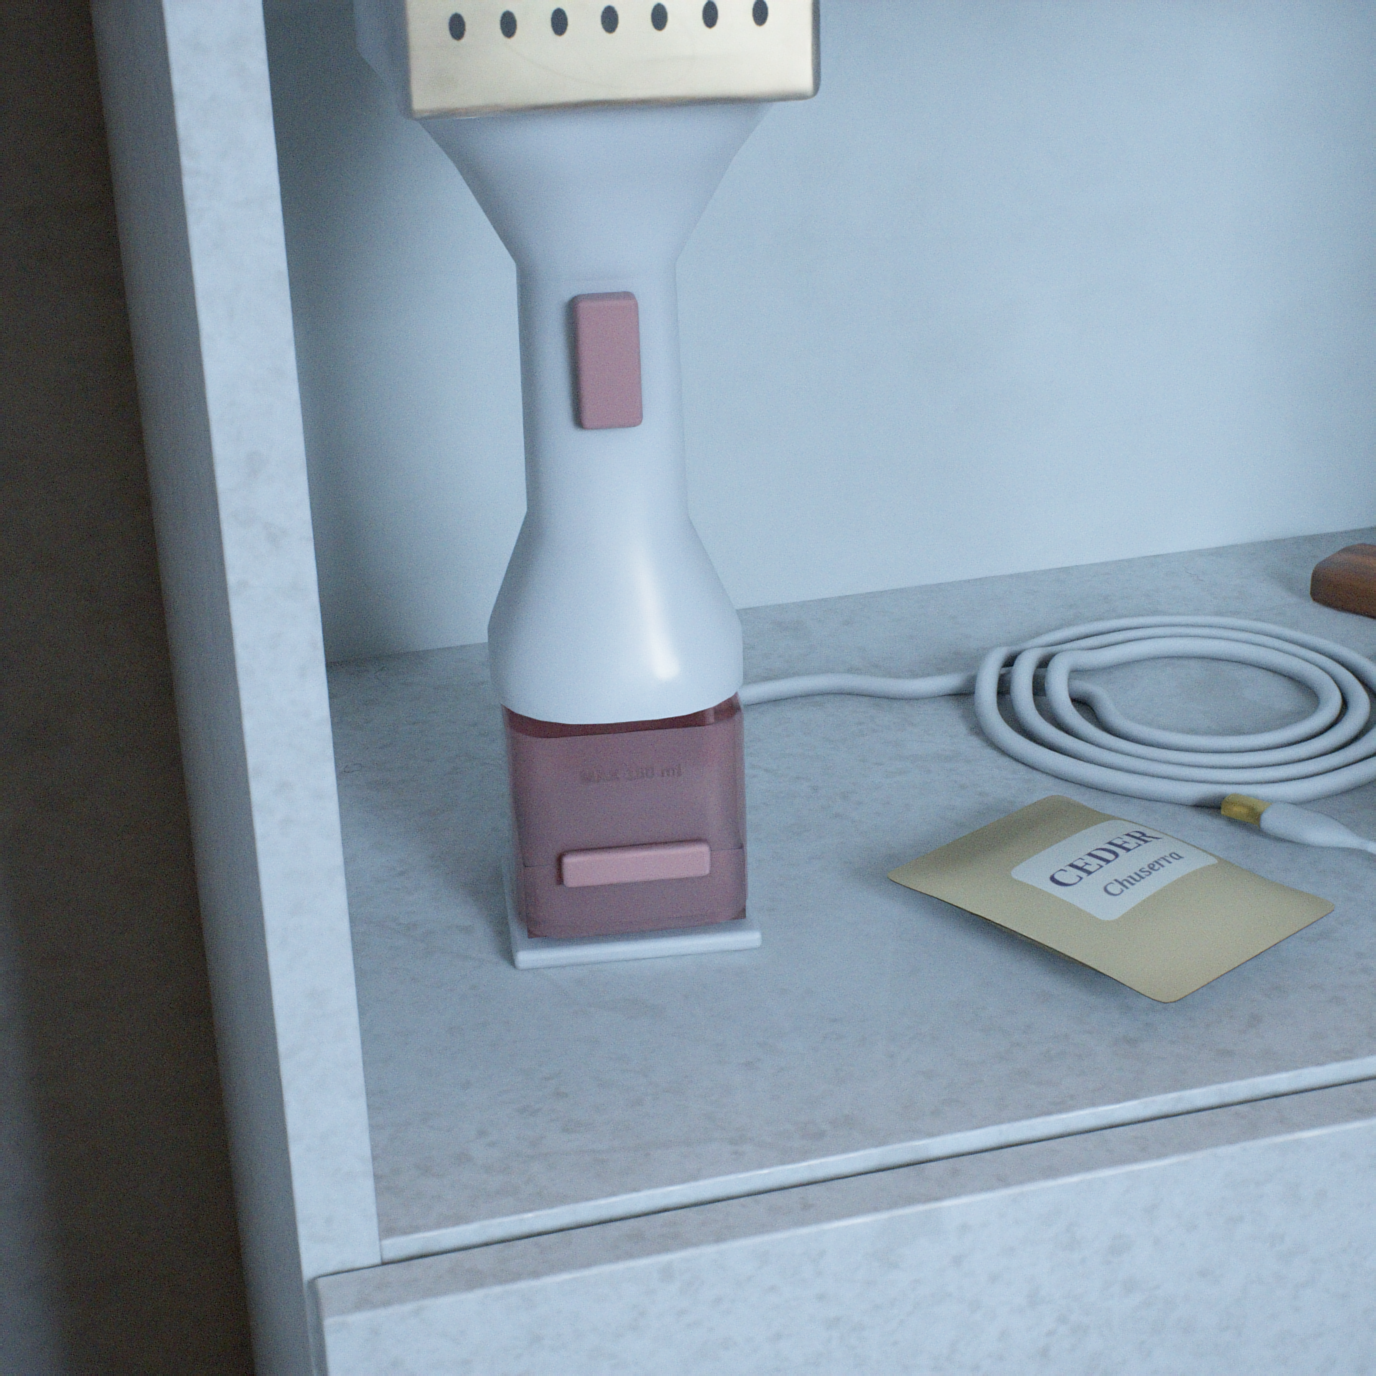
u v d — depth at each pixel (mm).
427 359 859
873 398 909
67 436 862
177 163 478
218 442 493
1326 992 662
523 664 659
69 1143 961
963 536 940
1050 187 898
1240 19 894
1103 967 652
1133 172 905
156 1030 953
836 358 900
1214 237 923
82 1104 956
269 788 522
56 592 881
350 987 545
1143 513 957
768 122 861
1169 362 937
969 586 939
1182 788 762
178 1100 967
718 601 670
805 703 844
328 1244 567
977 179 889
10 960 927
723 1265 575
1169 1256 611
